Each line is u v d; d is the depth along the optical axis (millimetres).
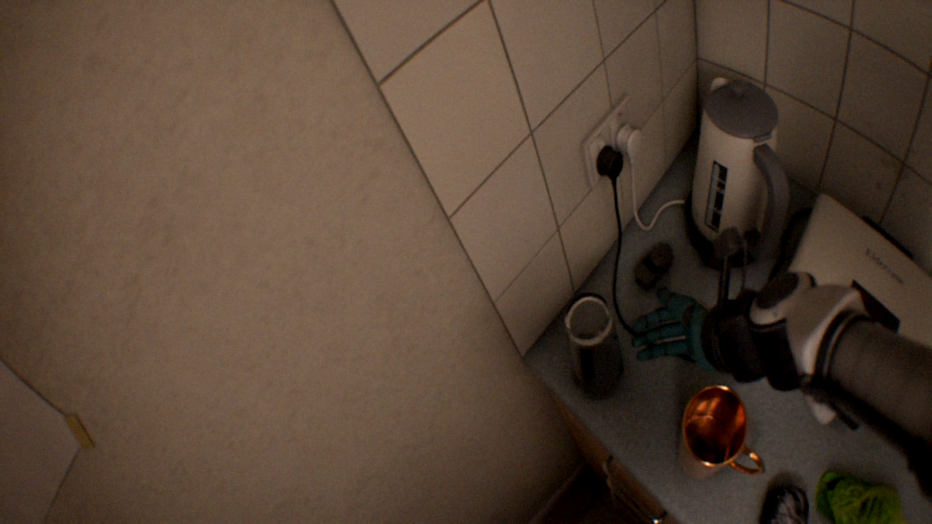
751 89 431
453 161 388
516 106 407
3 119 116
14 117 124
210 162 254
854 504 249
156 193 232
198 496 354
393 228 388
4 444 154
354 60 294
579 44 423
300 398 399
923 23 172
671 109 623
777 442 381
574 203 544
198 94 228
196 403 317
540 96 421
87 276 209
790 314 215
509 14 351
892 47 245
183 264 267
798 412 383
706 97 464
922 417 72
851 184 434
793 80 454
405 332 457
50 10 120
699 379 486
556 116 450
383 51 297
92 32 153
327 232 344
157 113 212
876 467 268
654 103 579
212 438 343
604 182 572
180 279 269
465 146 389
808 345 178
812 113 451
